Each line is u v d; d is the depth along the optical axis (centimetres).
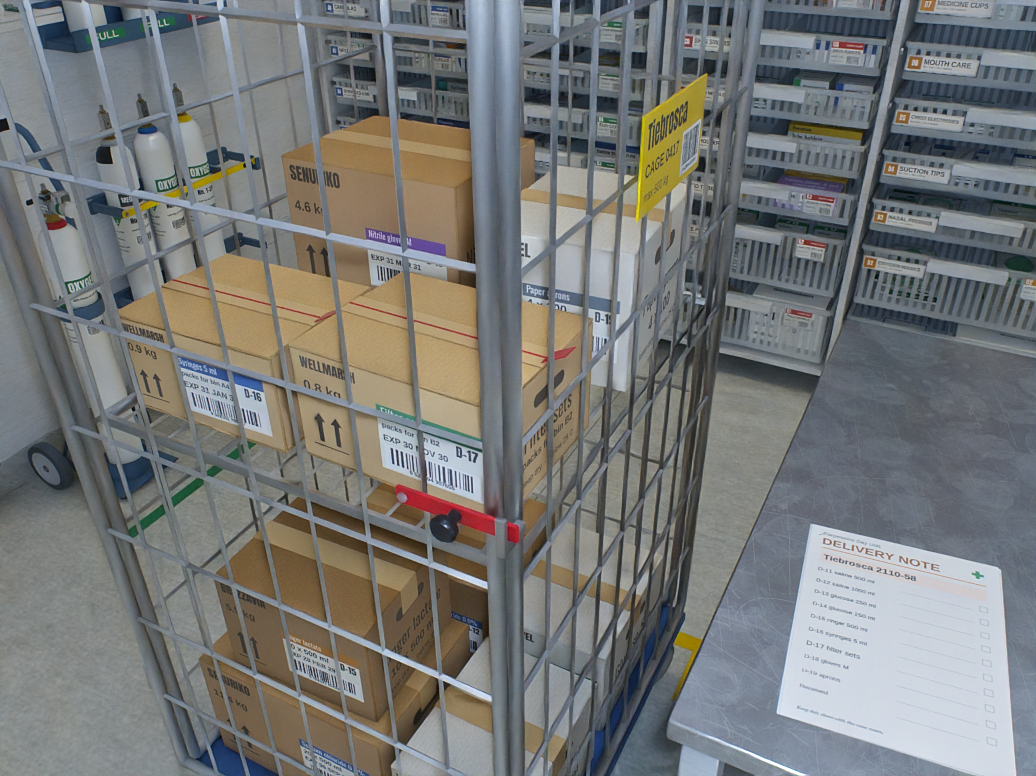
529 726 148.3
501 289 78.0
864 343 147.1
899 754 82.0
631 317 112.1
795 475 117.3
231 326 115.6
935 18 240.2
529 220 127.7
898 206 277.4
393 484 110.8
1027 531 107.8
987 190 250.2
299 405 112.7
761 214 298.3
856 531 107.9
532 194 136.6
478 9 63.4
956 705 86.4
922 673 89.7
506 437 86.4
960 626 94.9
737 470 271.6
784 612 96.9
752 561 103.6
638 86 298.9
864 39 264.0
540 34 292.0
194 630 218.5
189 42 284.7
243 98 311.1
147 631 148.3
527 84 302.3
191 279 127.4
